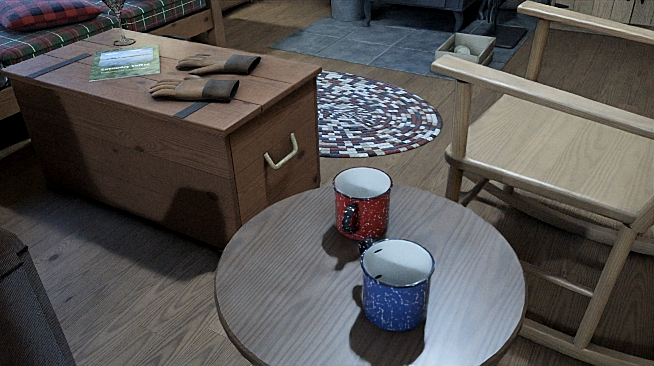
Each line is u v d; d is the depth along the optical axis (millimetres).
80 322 1489
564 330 1414
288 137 1705
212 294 1562
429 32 3397
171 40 1999
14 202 1984
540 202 1883
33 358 949
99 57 1861
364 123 2402
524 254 1663
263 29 3569
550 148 1311
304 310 730
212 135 1448
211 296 1556
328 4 4012
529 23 3483
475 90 2670
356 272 789
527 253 1666
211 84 1560
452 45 3028
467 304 730
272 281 779
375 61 3017
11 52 2104
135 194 1775
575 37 3257
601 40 3199
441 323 704
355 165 2124
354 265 801
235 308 737
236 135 1473
